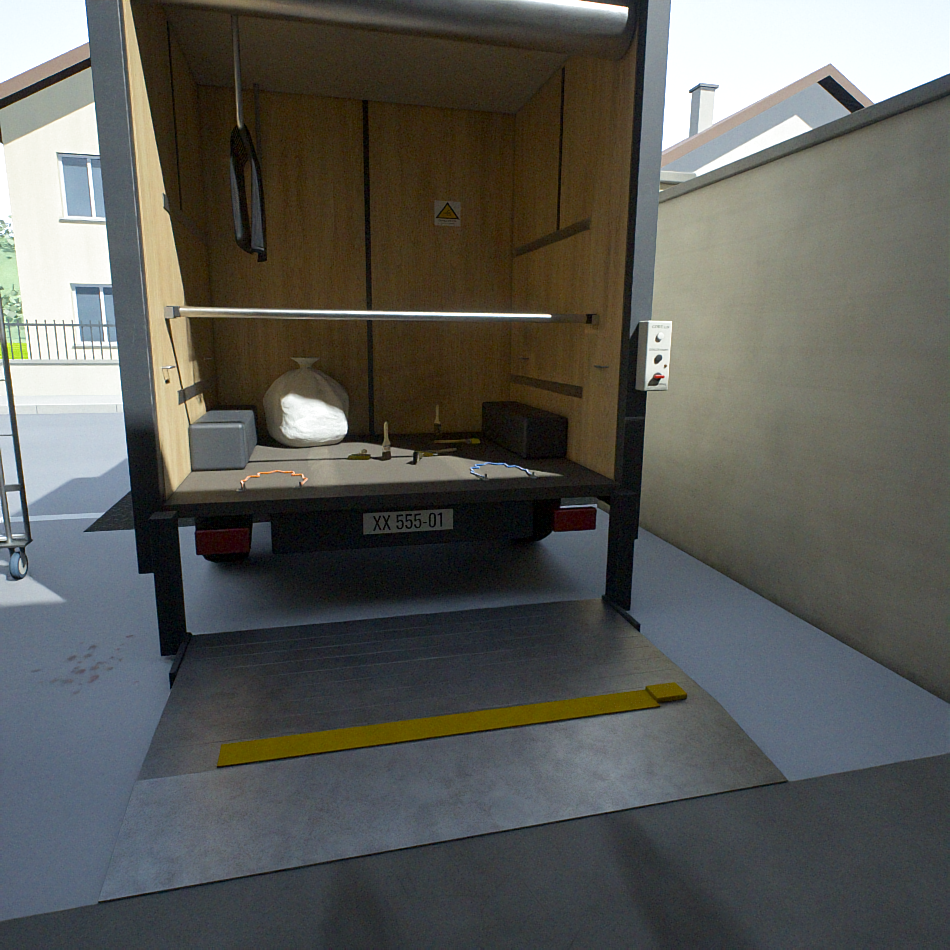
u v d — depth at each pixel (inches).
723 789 62.64
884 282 85.13
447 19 86.82
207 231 134.41
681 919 48.81
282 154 135.02
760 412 109.50
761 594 110.96
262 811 58.06
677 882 52.13
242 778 61.51
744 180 111.27
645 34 90.00
